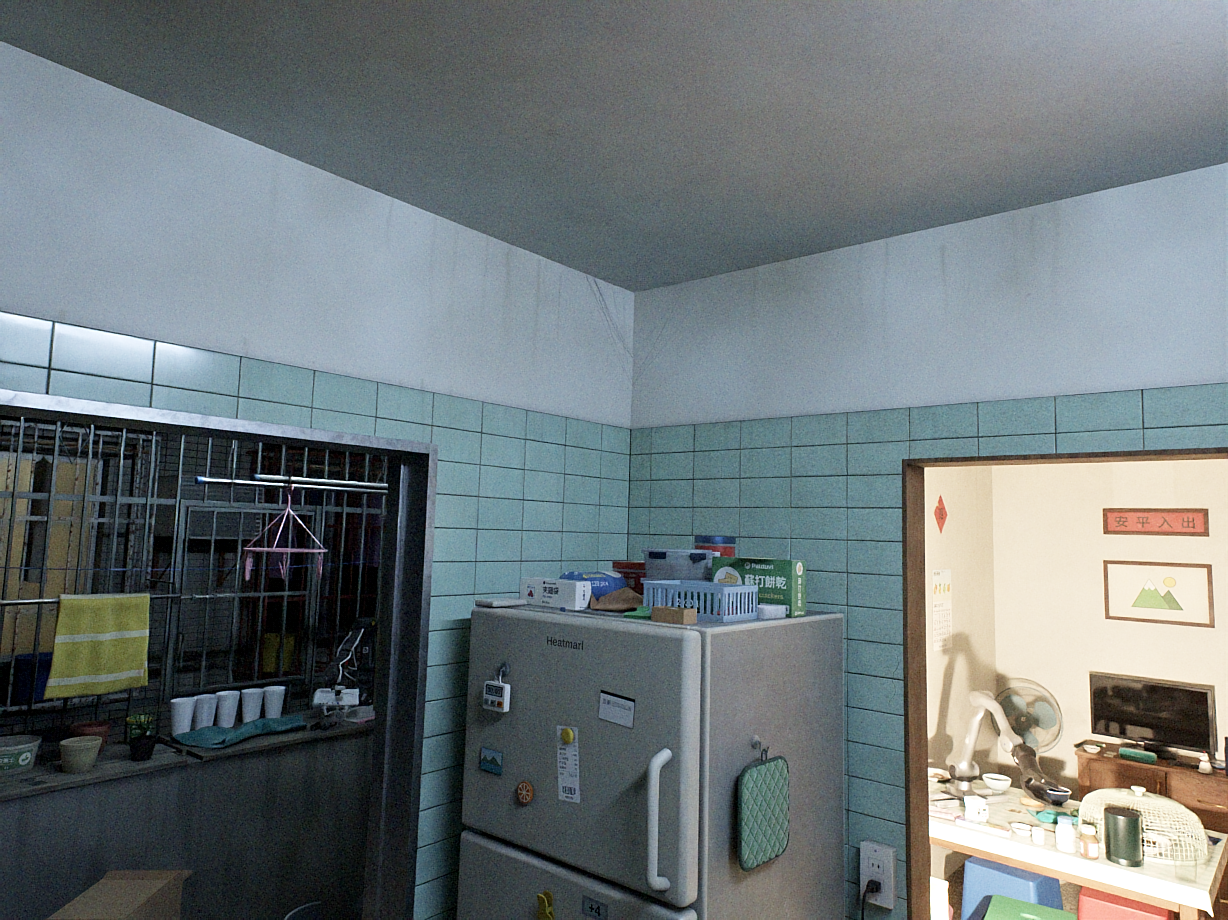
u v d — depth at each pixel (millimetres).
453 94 1436
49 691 2943
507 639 1779
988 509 5285
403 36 1275
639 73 1354
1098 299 1740
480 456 2058
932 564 4478
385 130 1574
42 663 4752
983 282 1891
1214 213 1629
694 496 2346
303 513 4019
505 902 1712
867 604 1994
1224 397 1590
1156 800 3163
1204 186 1643
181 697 3582
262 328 1640
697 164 1673
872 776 1951
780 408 2195
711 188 1785
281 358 1668
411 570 1936
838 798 1912
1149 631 4768
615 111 1475
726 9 1187
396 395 1872
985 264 1892
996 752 5189
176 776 3106
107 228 1439
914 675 1946
